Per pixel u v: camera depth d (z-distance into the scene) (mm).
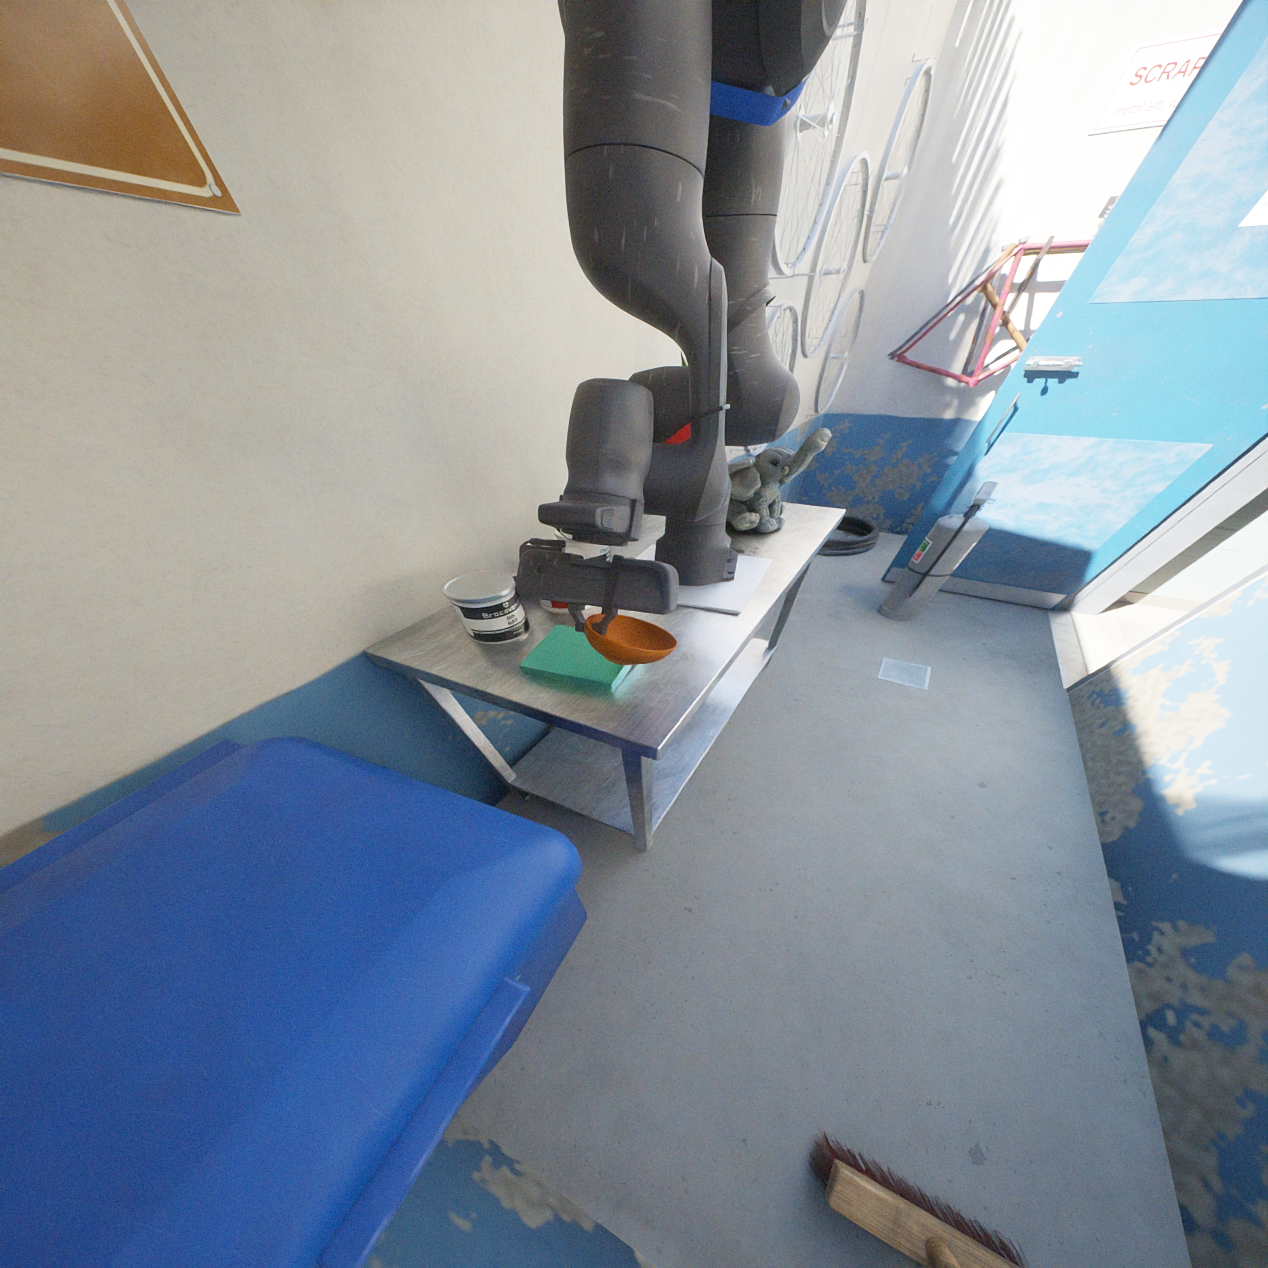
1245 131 1049
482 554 800
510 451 745
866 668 1824
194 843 388
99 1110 254
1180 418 1465
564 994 937
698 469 447
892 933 1023
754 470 923
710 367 385
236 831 397
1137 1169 732
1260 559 1879
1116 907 1055
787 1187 722
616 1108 798
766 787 1355
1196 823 980
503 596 608
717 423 420
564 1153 755
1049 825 1239
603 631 506
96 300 338
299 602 568
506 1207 629
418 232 492
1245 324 1265
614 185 296
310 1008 291
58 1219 223
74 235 318
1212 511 1645
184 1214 225
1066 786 1343
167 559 441
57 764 442
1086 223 1705
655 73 261
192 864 373
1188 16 1337
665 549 775
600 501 403
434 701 781
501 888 360
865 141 1362
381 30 398
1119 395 1484
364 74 402
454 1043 296
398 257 487
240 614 517
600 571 461
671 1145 761
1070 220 1714
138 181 327
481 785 1187
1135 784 1183
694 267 333
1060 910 1058
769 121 337
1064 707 1622
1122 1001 914
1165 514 1680
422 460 620
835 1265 661
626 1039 876
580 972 968
